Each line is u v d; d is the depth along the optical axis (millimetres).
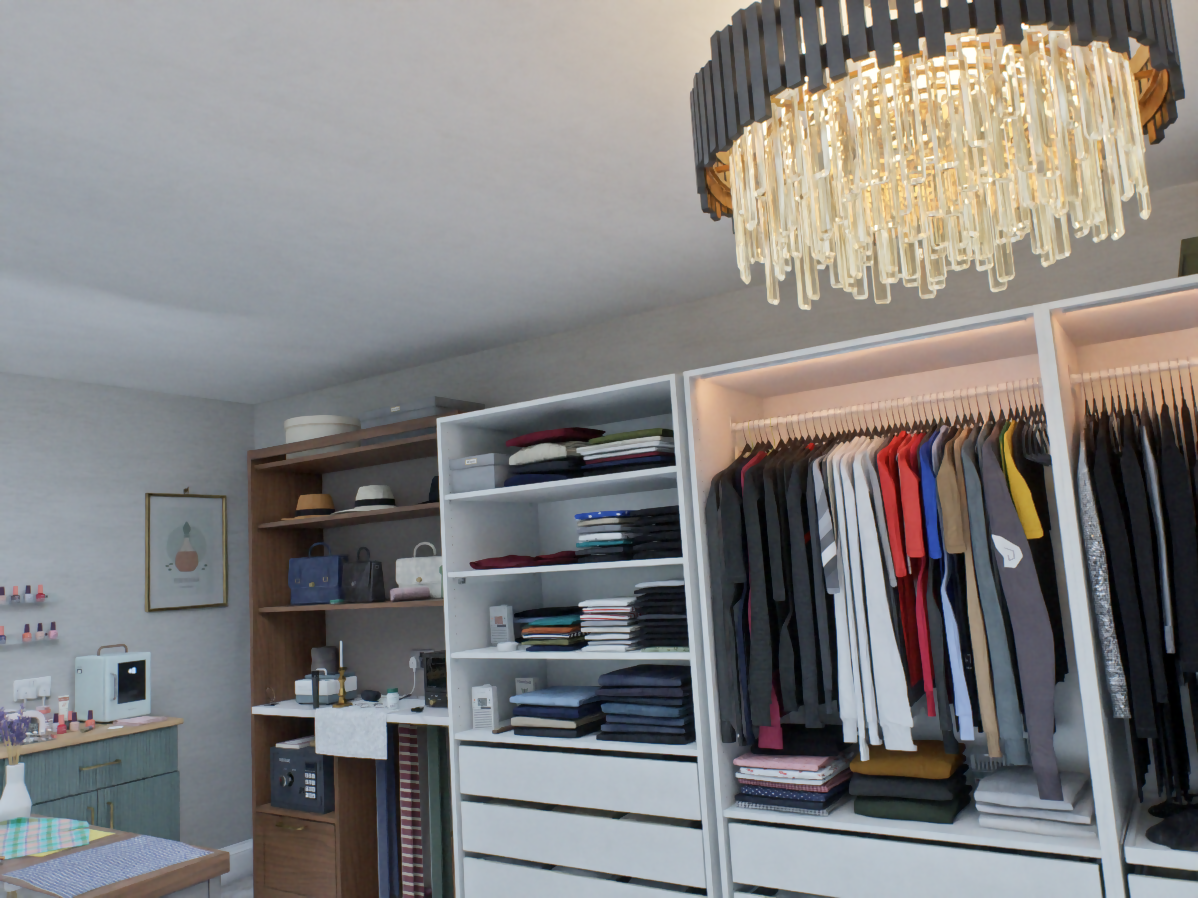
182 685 4360
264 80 1758
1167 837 2113
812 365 2721
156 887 1701
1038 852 2599
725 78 1352
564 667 3629
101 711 3768
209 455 4628
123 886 1656
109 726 3686
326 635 4392
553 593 3684
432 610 4021
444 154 2115
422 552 4079
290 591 4256
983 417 2823
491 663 3403
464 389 4052
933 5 1148
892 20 1179
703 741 2669
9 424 3858
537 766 2994
